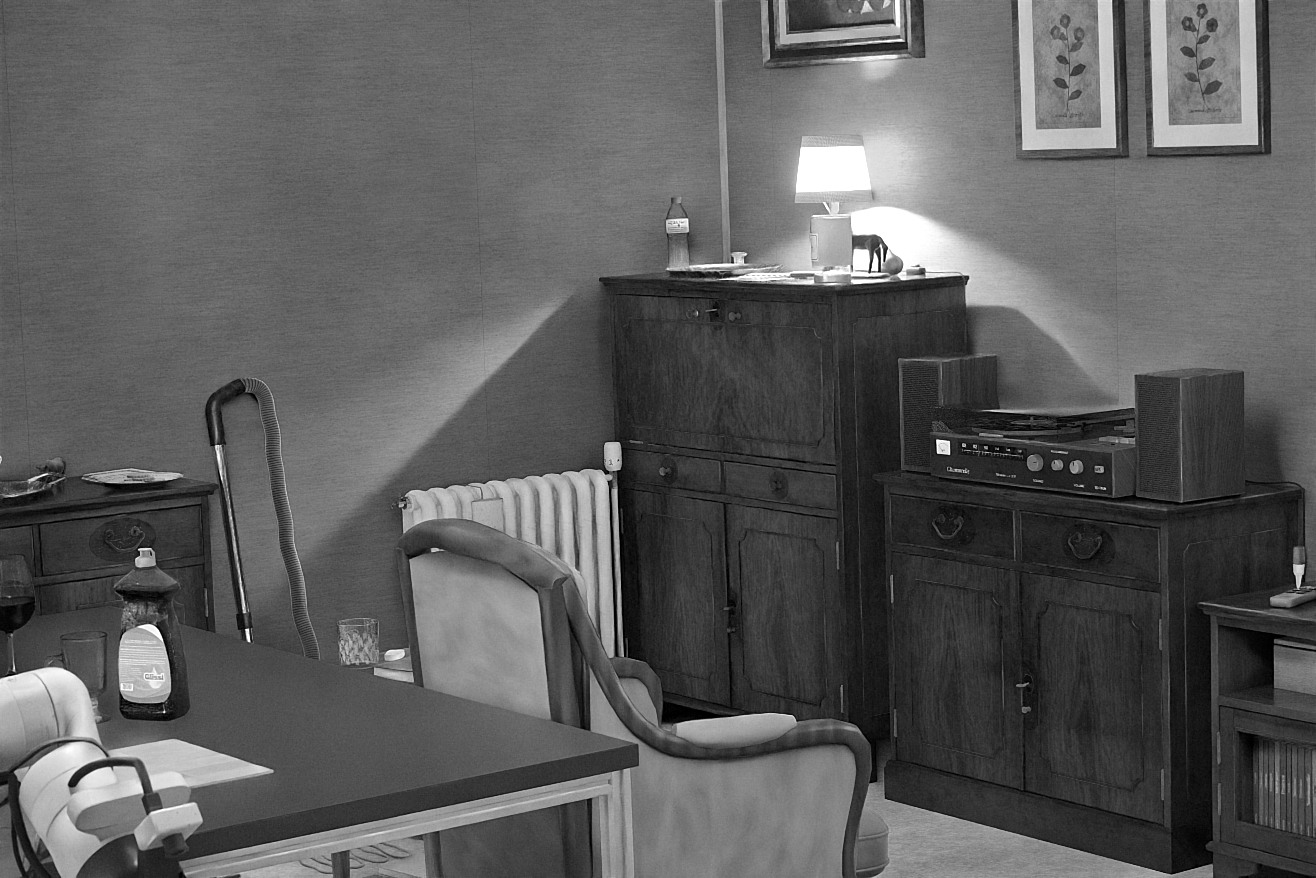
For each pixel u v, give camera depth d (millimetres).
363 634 7091
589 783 3970
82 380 6576
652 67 7507
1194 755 5896
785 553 6875
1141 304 6427
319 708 4338
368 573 7087
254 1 6775
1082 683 6052
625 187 7482
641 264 7533
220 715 4310
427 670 4743
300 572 6787
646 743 4368
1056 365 6678
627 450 7390
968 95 6839
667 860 4412
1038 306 6709
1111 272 6496
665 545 7293
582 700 4389
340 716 4271
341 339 6991
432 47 7088
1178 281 6324
